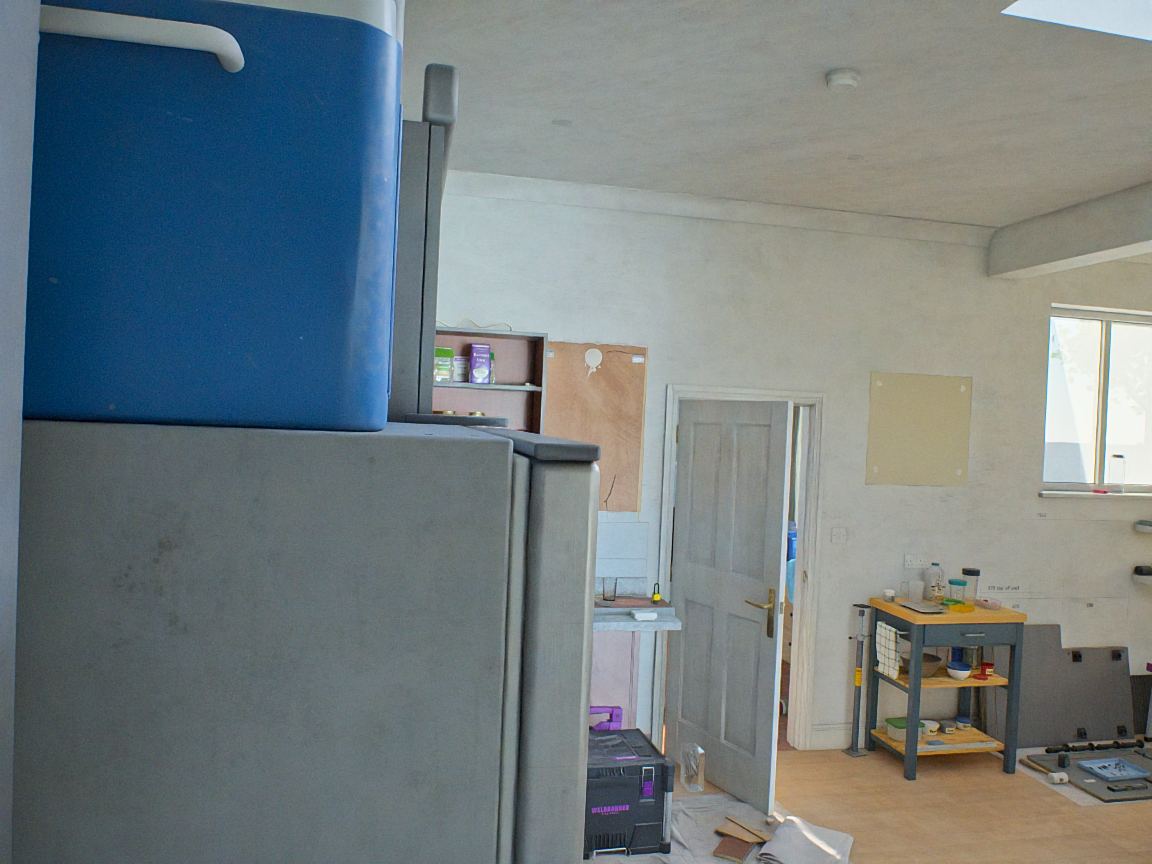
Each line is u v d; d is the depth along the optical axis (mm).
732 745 4207
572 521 617
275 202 587
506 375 4416
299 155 590
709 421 4423
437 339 4337
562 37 2715
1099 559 5249
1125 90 2907
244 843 573
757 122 3406
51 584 544
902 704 4974
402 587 592
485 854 608
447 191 4347
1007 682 4631
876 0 2385
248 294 585
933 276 4959
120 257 565
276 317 589
